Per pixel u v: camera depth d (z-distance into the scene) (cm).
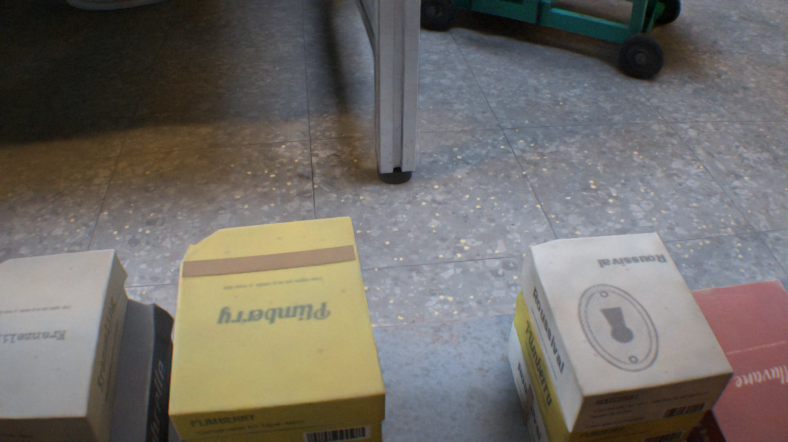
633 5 118.0
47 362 30.0
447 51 128.3
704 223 86.9
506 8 130.7
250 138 102.5
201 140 102.2
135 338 36.7
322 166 96.5
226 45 131.0
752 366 41.2
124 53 129.7
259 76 119.5
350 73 120.2
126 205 89.0
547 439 38.6
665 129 106.7
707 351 33.6
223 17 143.5
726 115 111.8
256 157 98.3
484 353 49.1
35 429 27.9
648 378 32.3
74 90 117.2
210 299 31.1
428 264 80.3
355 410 27.5
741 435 36.8
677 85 120.2
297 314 30.5
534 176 95.0
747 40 142.6
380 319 73.3
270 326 29.9
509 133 104.2
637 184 93.9
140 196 90.7
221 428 27.0
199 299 31.1
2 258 79.8
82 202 89.5
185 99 112.9
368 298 75.8
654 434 36.5
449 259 81.1
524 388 43.9
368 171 95.6
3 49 136.5
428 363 48.4
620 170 96.7
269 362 28.2
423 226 86.0
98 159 98.2
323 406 27.0
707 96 117.3
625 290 37.4
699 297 46.6
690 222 87.1
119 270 37.0
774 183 95.1
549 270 38.7
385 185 92.9
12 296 33.5
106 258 36.1
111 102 112.8
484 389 46.5
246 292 31.6
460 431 43.7
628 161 98.7
